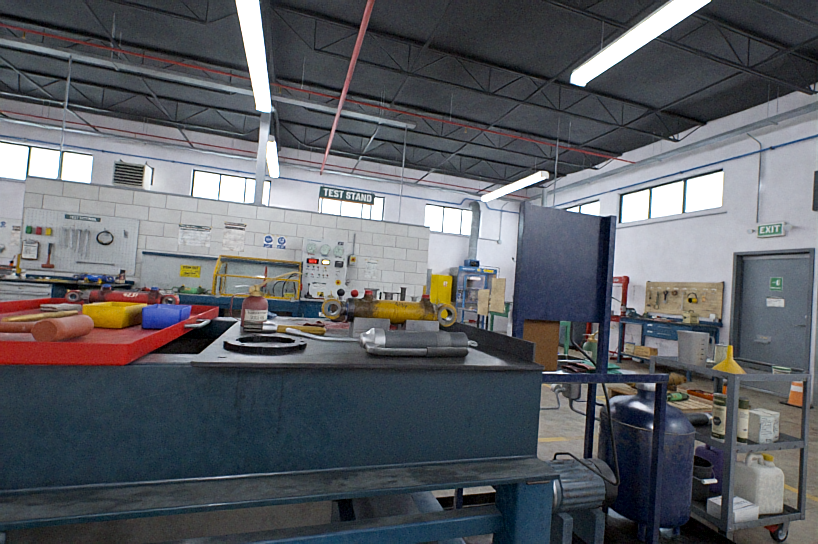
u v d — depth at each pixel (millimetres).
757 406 4746
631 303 7939
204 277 5450
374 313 1139
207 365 714
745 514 1850
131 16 5013
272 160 7768
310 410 798
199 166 9178
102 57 5160
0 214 8053
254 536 754
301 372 793
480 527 879
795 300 5494
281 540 751
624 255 8205
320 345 987
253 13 3447
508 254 11698
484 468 877
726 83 5499
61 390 672
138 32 5363
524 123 7304
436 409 883
